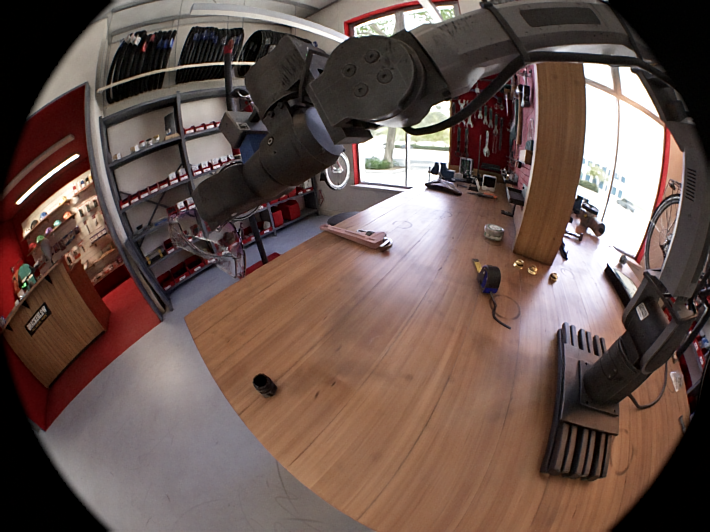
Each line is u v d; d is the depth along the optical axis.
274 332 0.326
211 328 0.328
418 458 0.157
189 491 0.352
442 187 1.097
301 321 0.347
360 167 2.686
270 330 0.330
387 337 0.311
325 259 0.518
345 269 0.476
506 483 0.100
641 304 0.073
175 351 1.146
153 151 1.231
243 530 0.271
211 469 0.521
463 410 0.197
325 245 0.583
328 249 0.561
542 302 0.328
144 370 0.923
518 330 0.285
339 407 0.220
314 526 0.373
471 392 0.216
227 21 0.912
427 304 0.365
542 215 0.394
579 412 0.111
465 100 1.304
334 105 0.095
